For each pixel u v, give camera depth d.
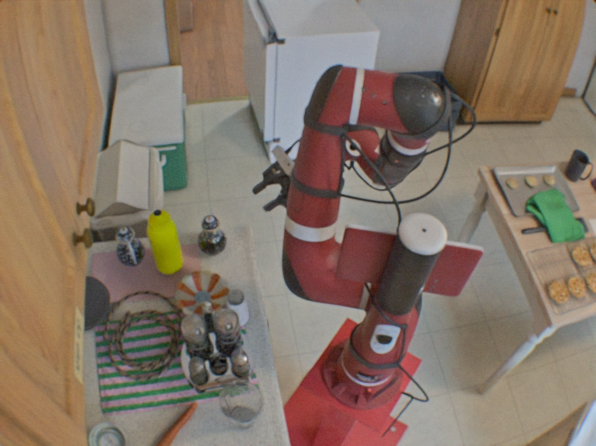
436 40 3.049
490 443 1.938
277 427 1.095
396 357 1.126
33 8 0.514
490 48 2.627
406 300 0.931
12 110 0.473
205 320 1.048
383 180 0.866
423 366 2.171
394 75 0.866
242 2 4.073
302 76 2.435
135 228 1.974
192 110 3.136
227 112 3.137
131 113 2.505
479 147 3.084
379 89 0.848
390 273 0.902
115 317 1.239
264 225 2.607
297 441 1.928
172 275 1.324
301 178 0.957
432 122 0.862
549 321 1.493
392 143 1.007
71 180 0.718
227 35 3.713
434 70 3.248
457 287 0.967
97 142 0.924
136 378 1.131
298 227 1.009
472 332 2.284
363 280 1.001
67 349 0.609
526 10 2.398
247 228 1.437
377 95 0.849
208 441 1.064
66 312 0.640
